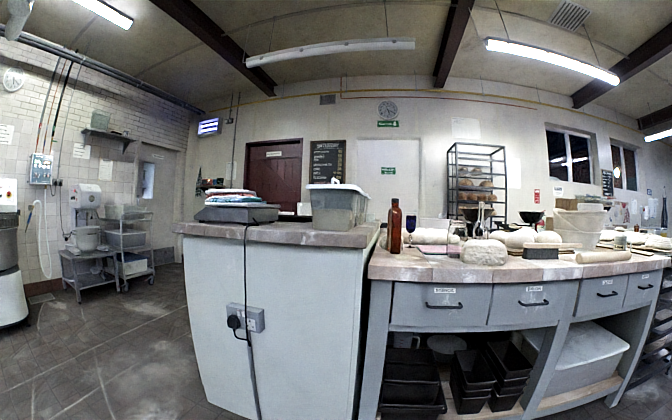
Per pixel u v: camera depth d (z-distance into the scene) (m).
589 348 0.627
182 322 1.782
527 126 2.612
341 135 3.250
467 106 2.826
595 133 2.261
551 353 0.589
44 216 1.481
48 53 1.058
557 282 0.584
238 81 3.241
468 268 0.647
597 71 1.031
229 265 0.864
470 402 0.687
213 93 3.548
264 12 1.818
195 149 3.864
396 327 0.740
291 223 1.165
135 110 2.680
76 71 1.553
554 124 2.506
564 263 0.605
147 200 3.235
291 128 3.418
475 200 2.445
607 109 2.123
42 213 1.453
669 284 0.455
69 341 0.956
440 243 1.126
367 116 3.159
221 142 3.719
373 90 2.989
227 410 0.916
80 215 1.858
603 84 1.570
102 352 1.030
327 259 0.774
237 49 2.401
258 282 0.836
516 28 1.548
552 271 0.571
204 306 0.905
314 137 3.340
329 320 0.777
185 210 3.938
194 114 3.878
